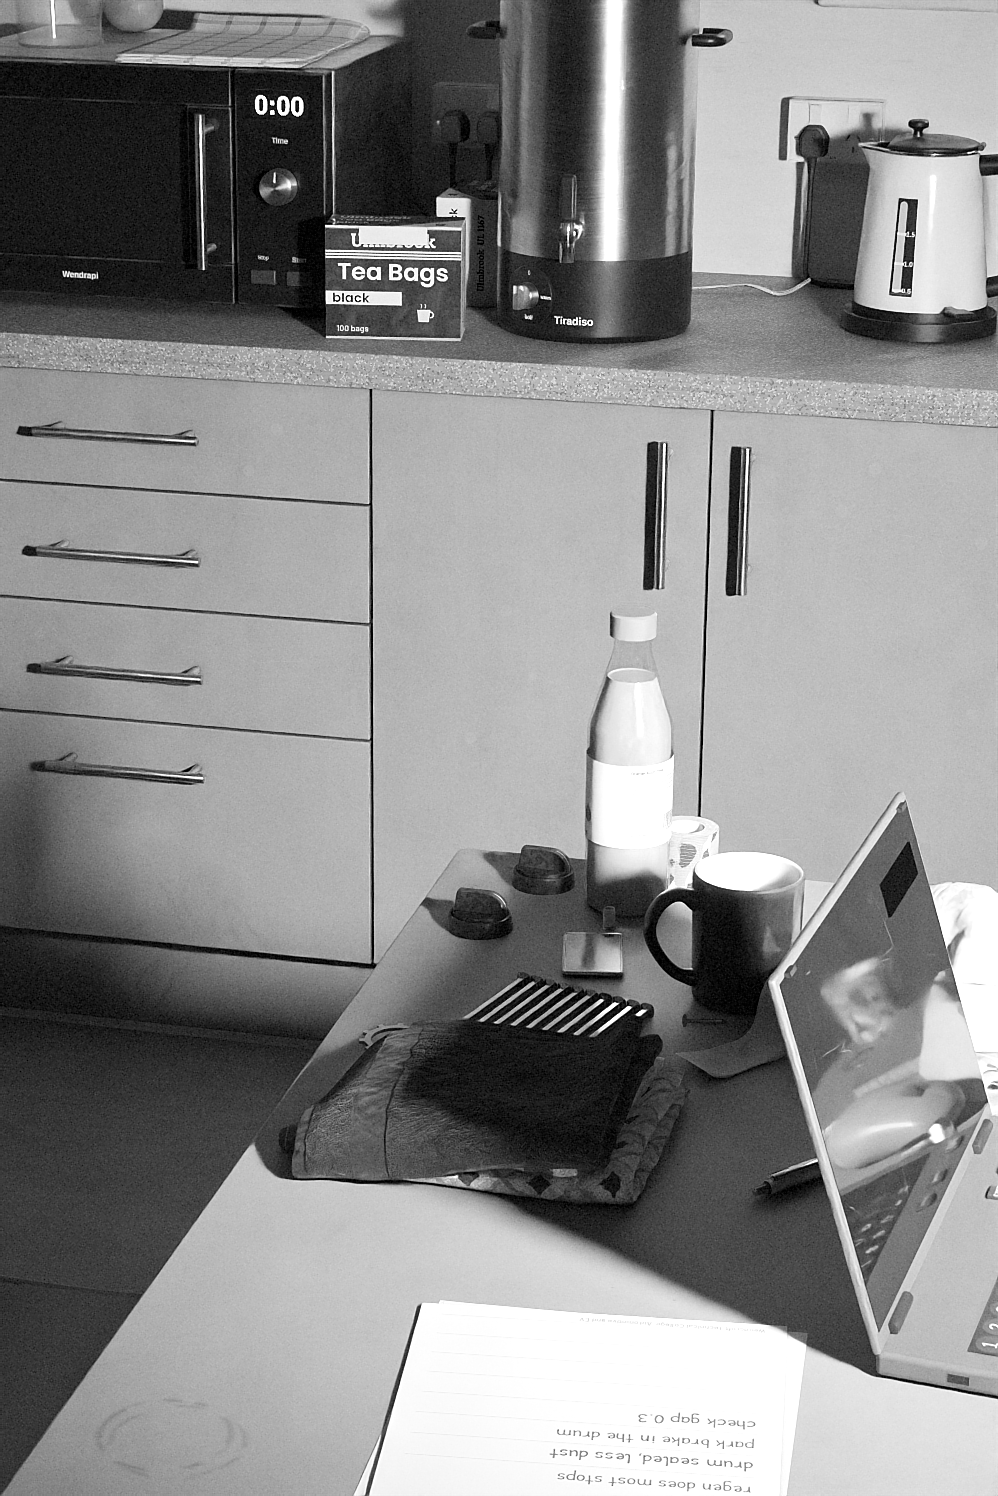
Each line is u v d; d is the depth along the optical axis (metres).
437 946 2.298
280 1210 1.897
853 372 3.395
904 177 3.524
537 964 2.268
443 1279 1.816
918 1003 1.891
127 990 3.914
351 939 3.744
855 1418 1.674
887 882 1.877
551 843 3.643
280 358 3.490
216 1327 1.760
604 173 3.463
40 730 3.754
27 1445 2.165
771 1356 1.731
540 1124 1.892
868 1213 1.730
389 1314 1.776
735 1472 1.616
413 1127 1.917
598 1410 1.674
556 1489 1.599
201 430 3.583
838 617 3.474
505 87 3.505
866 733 3.509
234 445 3.579
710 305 3.759
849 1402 1.690
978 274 3.568
